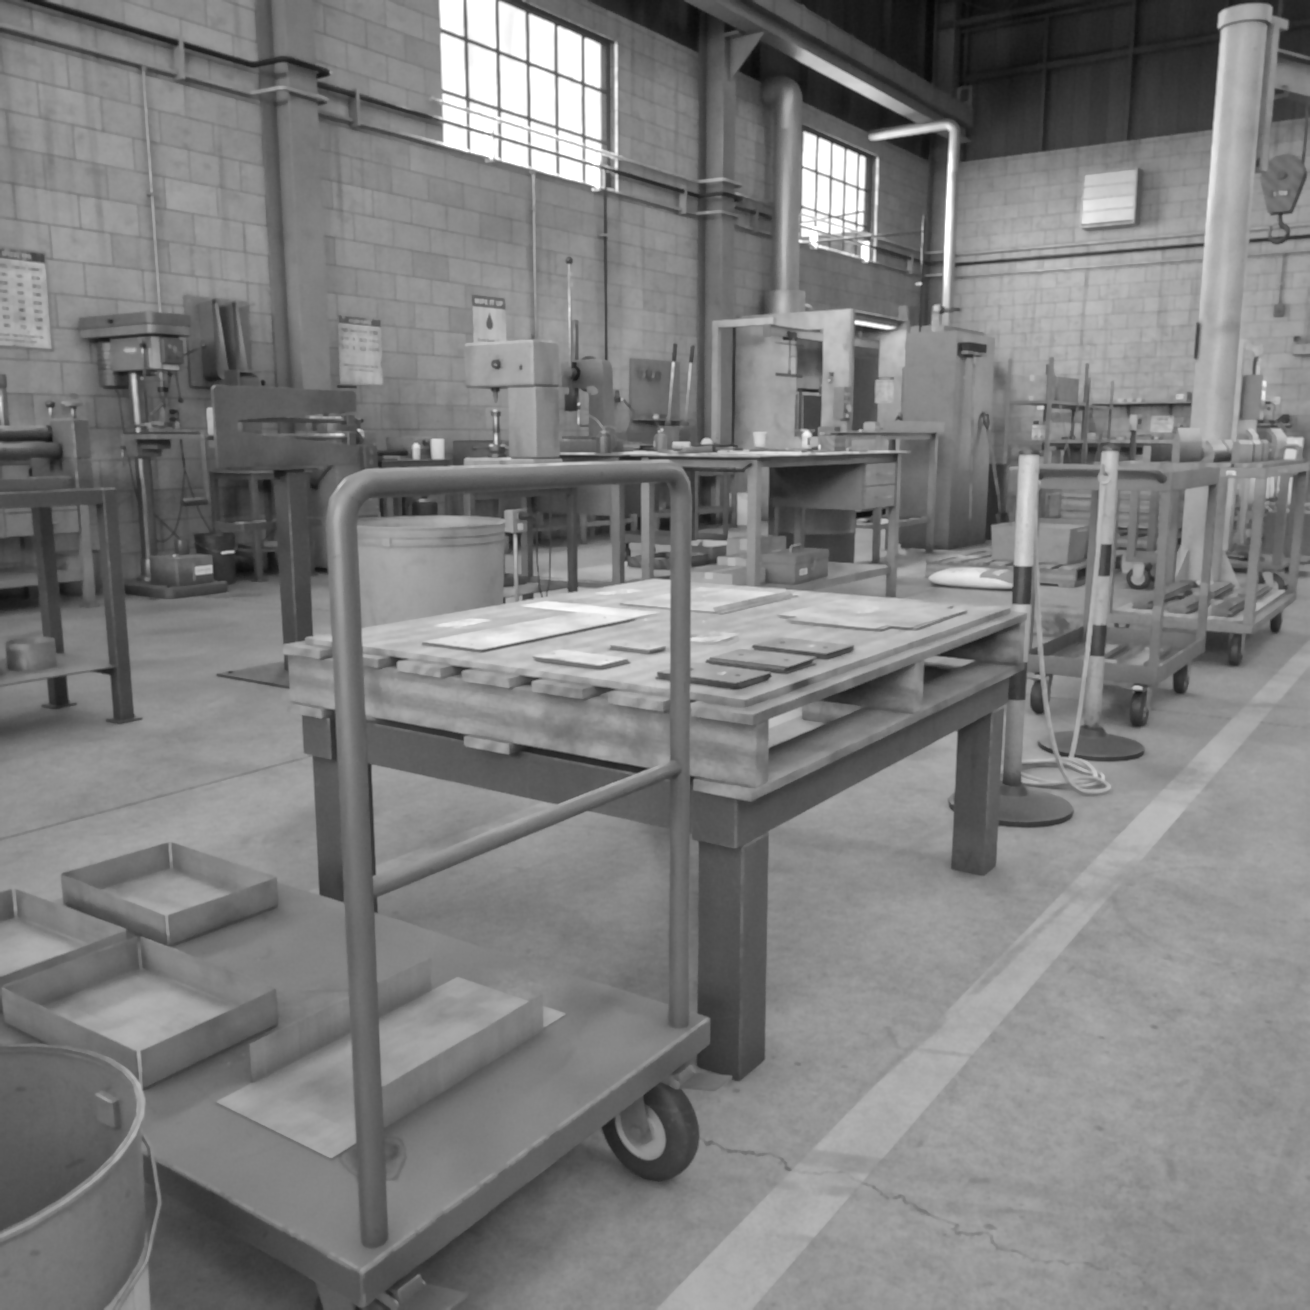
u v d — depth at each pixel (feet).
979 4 58.045
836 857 9.431
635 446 37.869
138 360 24.214
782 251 46.311
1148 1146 5.605
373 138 30.905
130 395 24.843
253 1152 4.309
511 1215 5.109
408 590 12.416
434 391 33.555
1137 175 54.024
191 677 16.403
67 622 21.191
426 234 32.718
